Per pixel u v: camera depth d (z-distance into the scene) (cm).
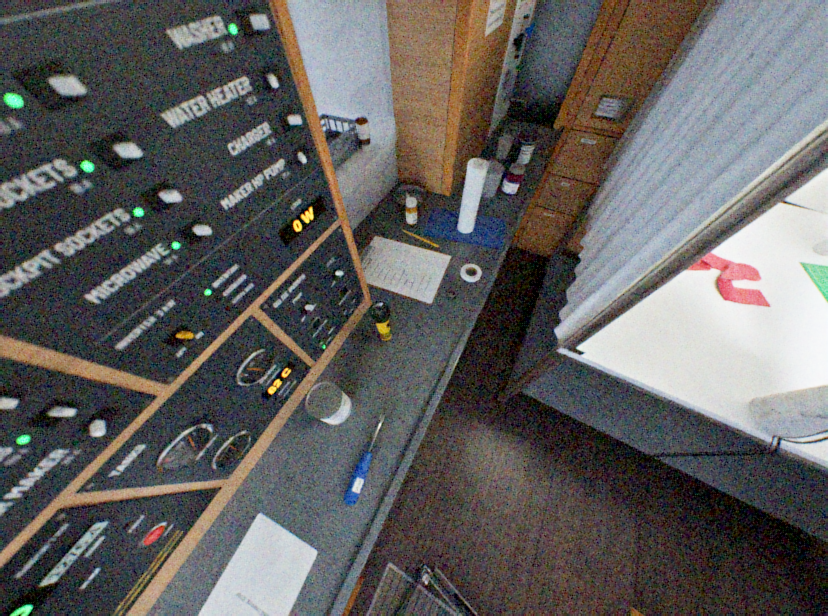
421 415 62.8
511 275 200.5
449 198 107.4
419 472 133.3
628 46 107.4
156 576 44.6
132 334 27.1
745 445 116.8
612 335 81.3
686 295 88.6
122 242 23.5
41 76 16.8
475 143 110.8
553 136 132.6
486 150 126.8
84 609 34.7
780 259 96.1
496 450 137.8
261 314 42.1
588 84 121.4
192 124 24.6
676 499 125.1
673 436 119.3
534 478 130.9
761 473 111.1
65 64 17.5
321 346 62.8
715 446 116.8
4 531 24.3
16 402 20.8
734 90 46.8
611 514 122.7
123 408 29.1
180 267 28.6
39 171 18.2
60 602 31.5
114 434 29.4
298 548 50.3
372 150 94.9
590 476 130.8
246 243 34.5
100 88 19.1
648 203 58.2
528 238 200.9
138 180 22.9
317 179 40.9
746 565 112.5
